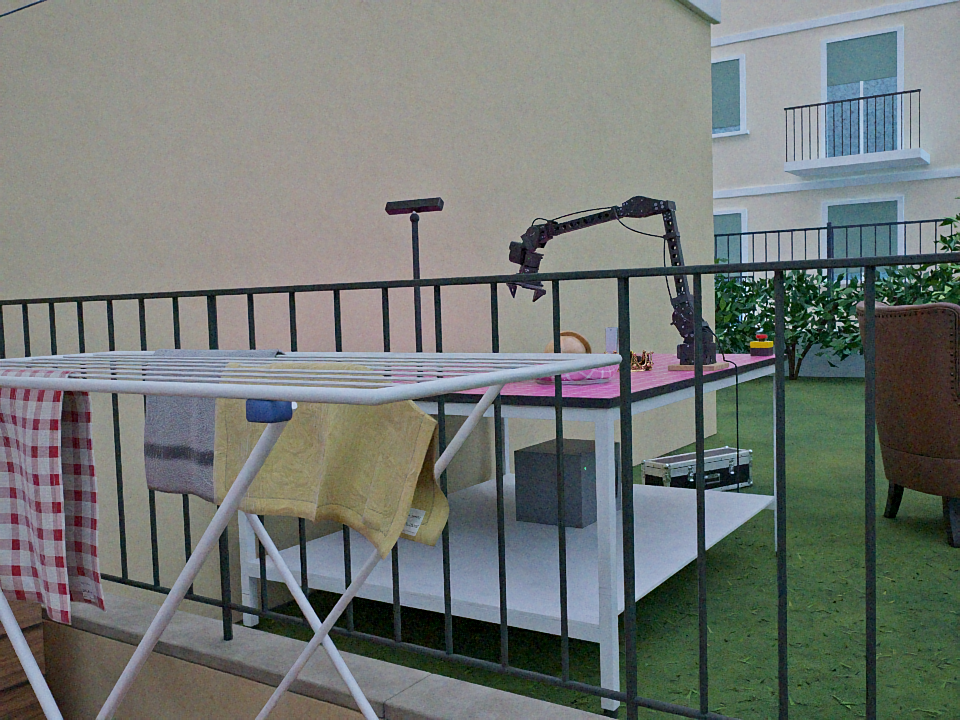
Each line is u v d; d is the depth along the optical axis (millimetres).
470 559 2836
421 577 2665
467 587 2558
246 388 857
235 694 1739
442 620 2967
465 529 3213
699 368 1254
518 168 4447
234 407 1181
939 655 2569
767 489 4816
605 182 5232
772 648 2656
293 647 1791
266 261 3106
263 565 1770
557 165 4767
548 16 4674
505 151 4348
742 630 2806
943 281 9756
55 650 2074
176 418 1523
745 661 2568
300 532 1704
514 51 4406
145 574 2722
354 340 3478
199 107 2868
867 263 1114
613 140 5313
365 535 1110
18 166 2390
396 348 3687
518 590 2517
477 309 4165
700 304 1250
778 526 1209
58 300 2063
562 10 4795
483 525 3263
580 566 2725
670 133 6017
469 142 4099
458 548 2967
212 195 2914
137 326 2691
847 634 2747
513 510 3483
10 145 2372
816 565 3450
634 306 5577
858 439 6345
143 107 2701
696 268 1234
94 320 2576
